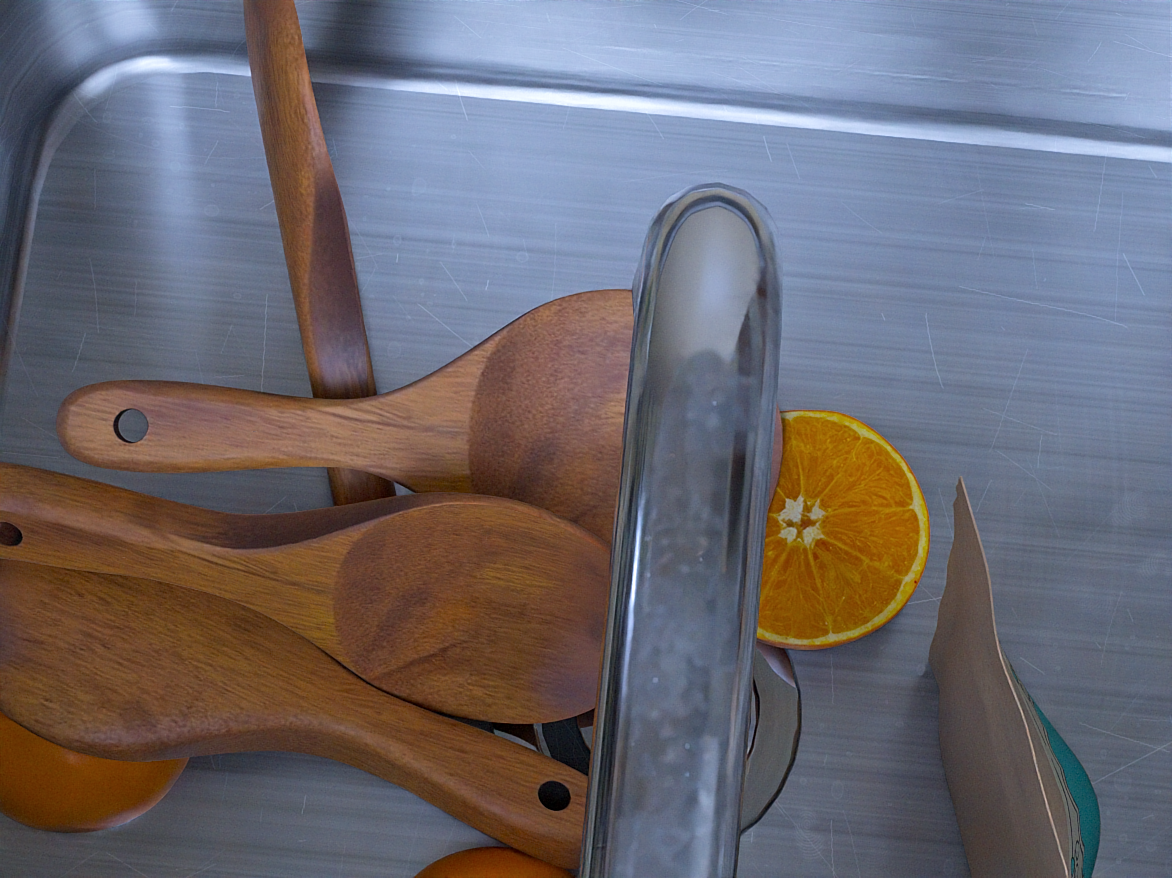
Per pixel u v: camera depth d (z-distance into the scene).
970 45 0.832
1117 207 0.874
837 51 0.844
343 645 0.805
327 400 0.793
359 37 0.866
